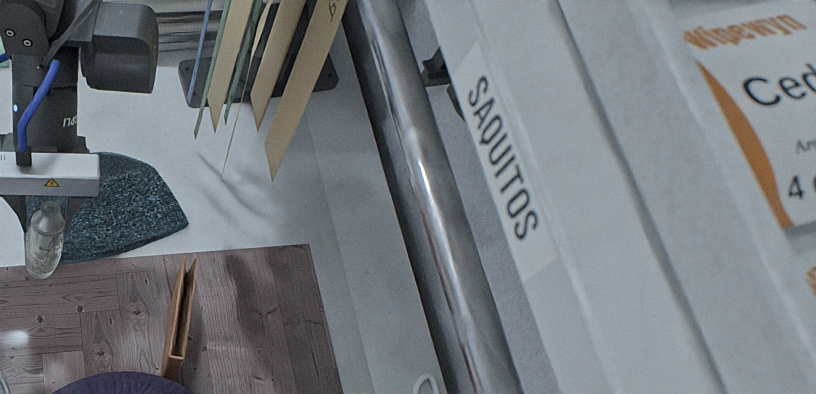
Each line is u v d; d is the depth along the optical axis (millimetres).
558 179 205
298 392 800
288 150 922
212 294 841
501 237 722
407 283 857
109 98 945
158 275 849
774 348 163
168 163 910
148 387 663
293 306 839
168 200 875
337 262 864
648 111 192
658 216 194
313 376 807
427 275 871
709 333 181
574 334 195
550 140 210
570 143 210
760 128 199
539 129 211
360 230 882
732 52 209
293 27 590
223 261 858
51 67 545
